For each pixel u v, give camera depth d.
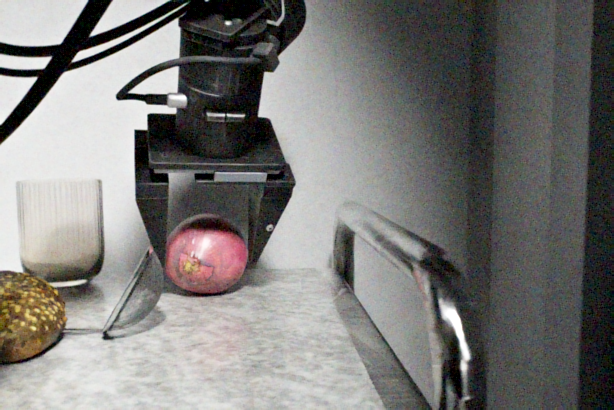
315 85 0.692
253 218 0.506
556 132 0.543
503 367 0.678
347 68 0.694
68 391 0.321
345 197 0.708
